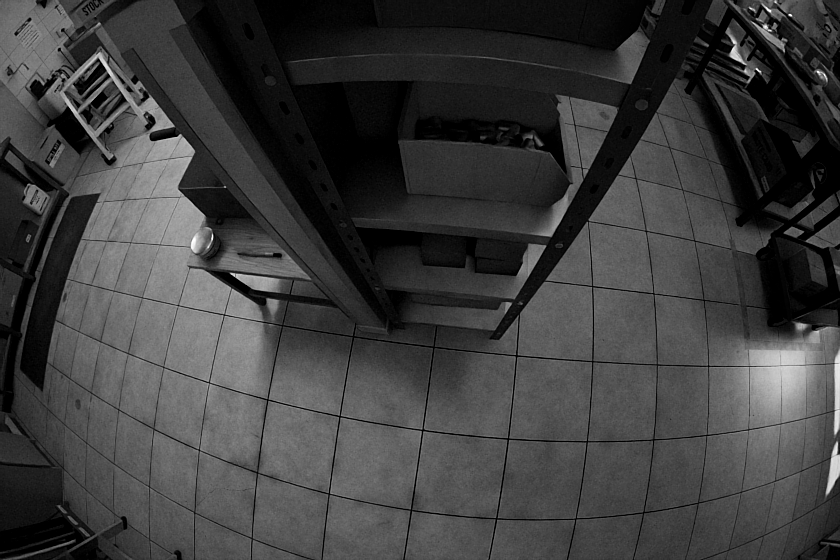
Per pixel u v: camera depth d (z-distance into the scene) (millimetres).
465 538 984
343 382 1204
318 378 1213
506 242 662
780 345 1083
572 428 1094
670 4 140
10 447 760
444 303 1121
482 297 807
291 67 260
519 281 801
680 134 1541
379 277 764
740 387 1055
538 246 1340
